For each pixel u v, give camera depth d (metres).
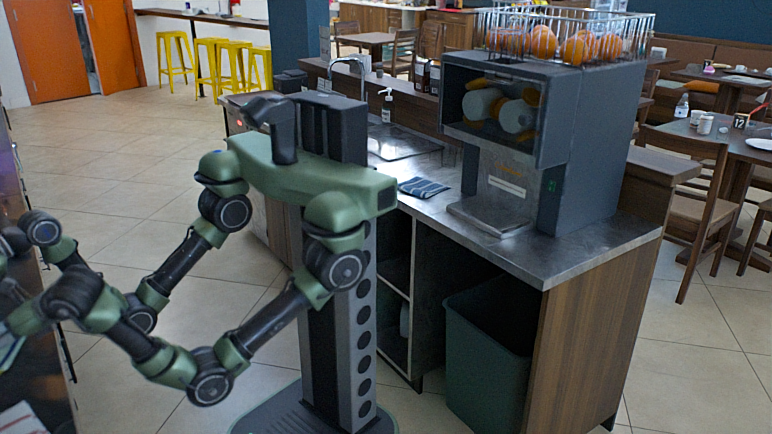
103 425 2.111
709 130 3.078
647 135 2.750
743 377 2.372
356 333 1.576
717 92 4.917
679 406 2.216
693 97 5.465
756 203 3.547
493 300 2.196
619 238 1.626
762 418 2.160
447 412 2.180
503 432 1.921
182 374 1.097
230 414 2.165
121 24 7.201
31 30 6.479
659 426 2.120
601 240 1.614
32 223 1.175
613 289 1.661
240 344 1.165
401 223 2.294
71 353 2.494
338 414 1.741
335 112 1.300
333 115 1.309
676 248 3.434
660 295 2.951
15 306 1.260
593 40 1.490
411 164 2.205
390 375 2.372
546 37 1.509
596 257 1.526
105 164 4.779
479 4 8.844
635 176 1.741
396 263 2.298
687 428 2.112
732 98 4.829
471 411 2.056
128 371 2.387
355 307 1.534
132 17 7.262
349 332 1.553
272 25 5.527
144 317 1.409
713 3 5.546
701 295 2.953
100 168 4.688
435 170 2.144
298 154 1.382
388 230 2.265
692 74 4.776
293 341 2.580
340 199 1.166
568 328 1.582
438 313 2.144
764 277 3.124
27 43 6.486
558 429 1.801
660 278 3.108
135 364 1.063
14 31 6.308
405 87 2.719
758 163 2.746
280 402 1.879
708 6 5.591
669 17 5.935
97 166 4.733
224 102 3.157
